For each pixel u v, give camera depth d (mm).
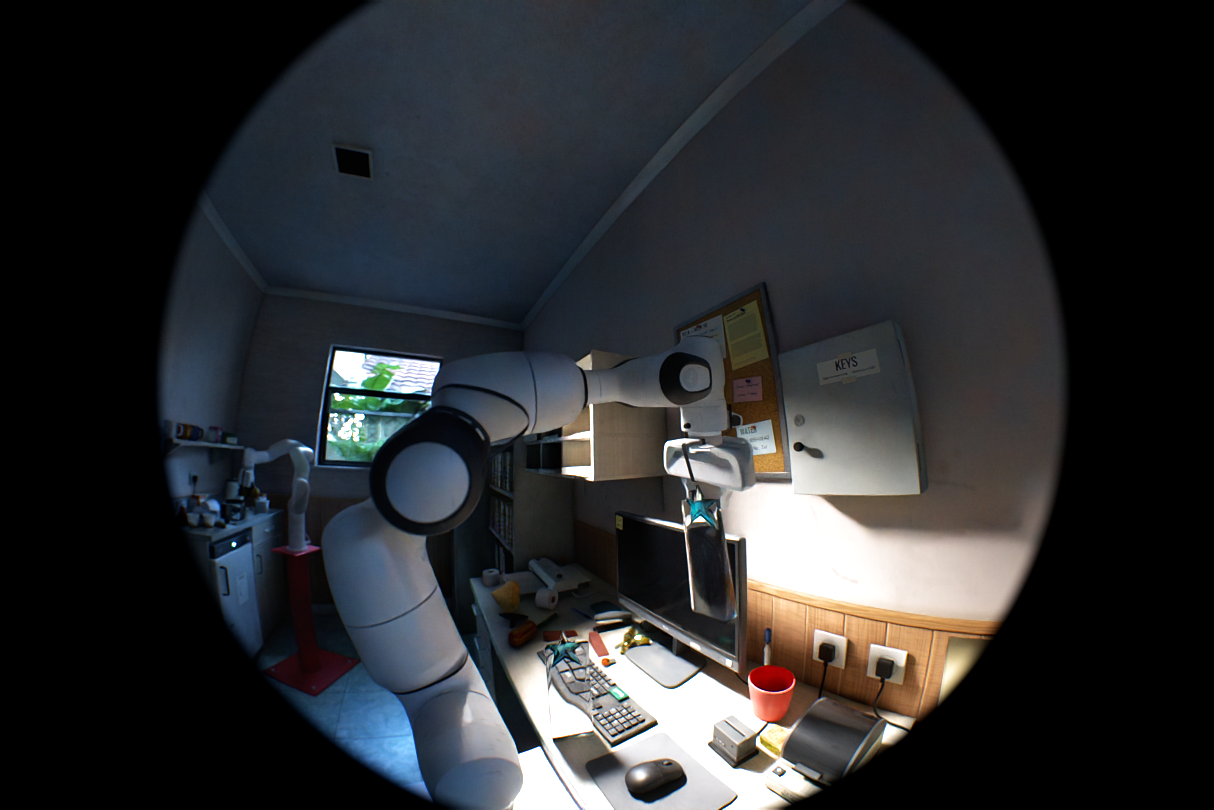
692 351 536
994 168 356
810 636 614
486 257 2078
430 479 234
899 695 398
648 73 950
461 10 657
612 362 1118
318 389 2165
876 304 605
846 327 665
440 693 270
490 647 1039
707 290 1074
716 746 431
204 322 1273
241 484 1329
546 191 1543
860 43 547
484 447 298
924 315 515
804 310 762
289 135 906
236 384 1736
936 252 488
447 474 244
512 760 206
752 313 890
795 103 765
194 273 1090
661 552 855
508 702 996
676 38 811
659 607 829
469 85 940
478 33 749
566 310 2237
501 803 168
